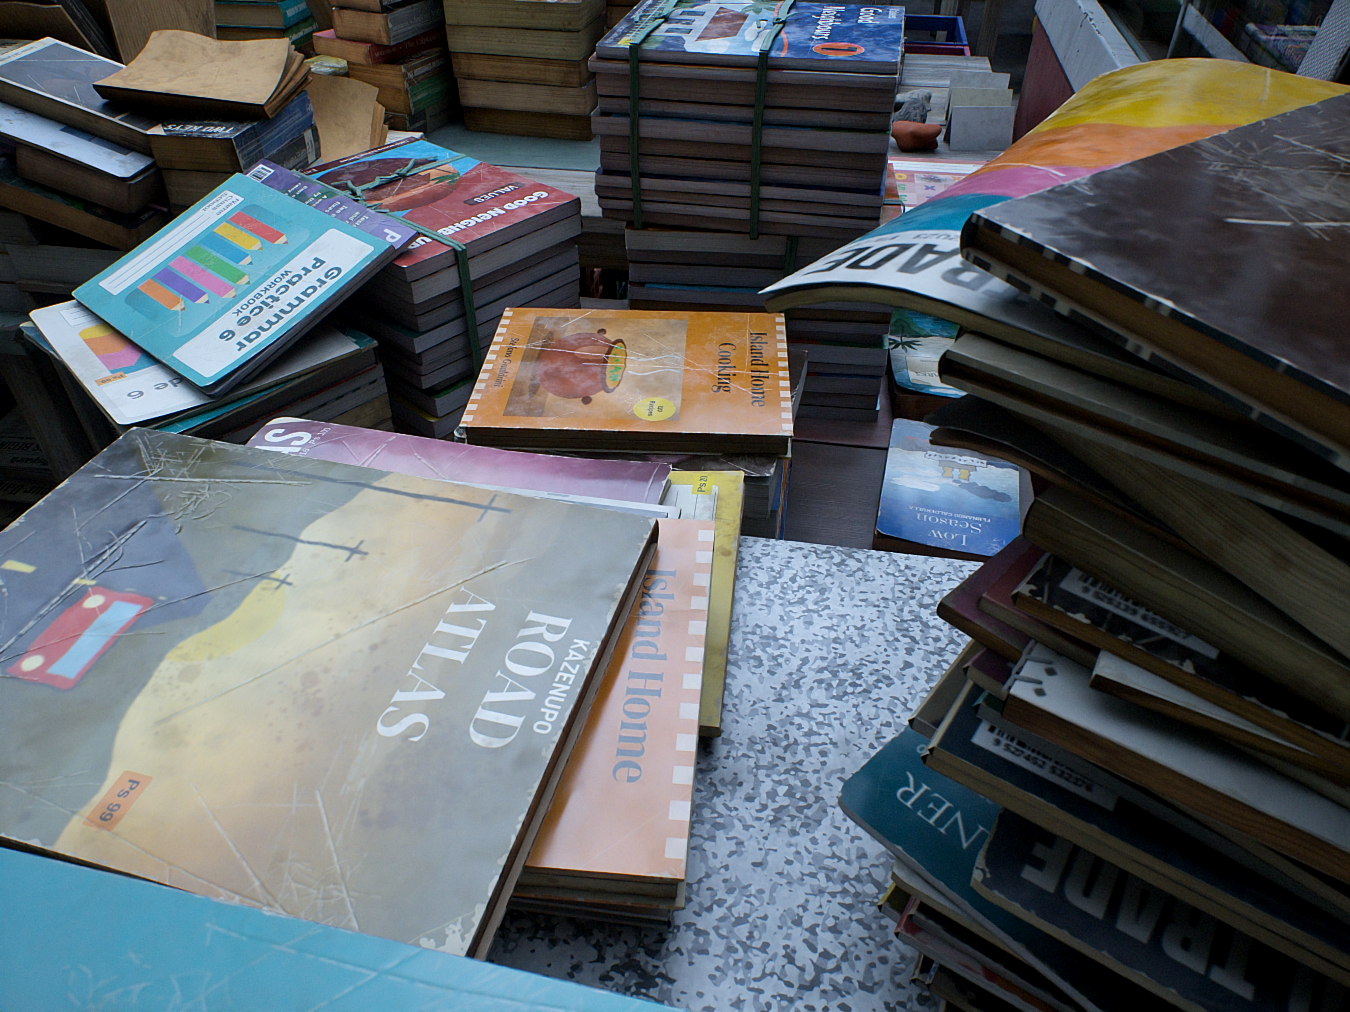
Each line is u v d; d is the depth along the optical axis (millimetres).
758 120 856
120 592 414
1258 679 227
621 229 1240
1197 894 245
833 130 855
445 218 911
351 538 441
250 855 321
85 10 1184
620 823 352
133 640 393
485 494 467
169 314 842
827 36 880
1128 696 235
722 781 437
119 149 1031
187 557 431
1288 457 204
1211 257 219
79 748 352
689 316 860
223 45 1100
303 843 324
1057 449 265
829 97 841
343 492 468
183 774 344
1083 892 278
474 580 420
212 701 368
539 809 354
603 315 863
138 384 787
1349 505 195
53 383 1235
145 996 202
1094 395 222
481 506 460
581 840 347
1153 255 219
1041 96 1511
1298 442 190
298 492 468
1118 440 221
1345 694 213
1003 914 306
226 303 833
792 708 469
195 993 203
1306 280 212
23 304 1161
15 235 1058
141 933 213
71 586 418
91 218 1022
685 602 437
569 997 202
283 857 320
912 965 373
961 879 316
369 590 414
